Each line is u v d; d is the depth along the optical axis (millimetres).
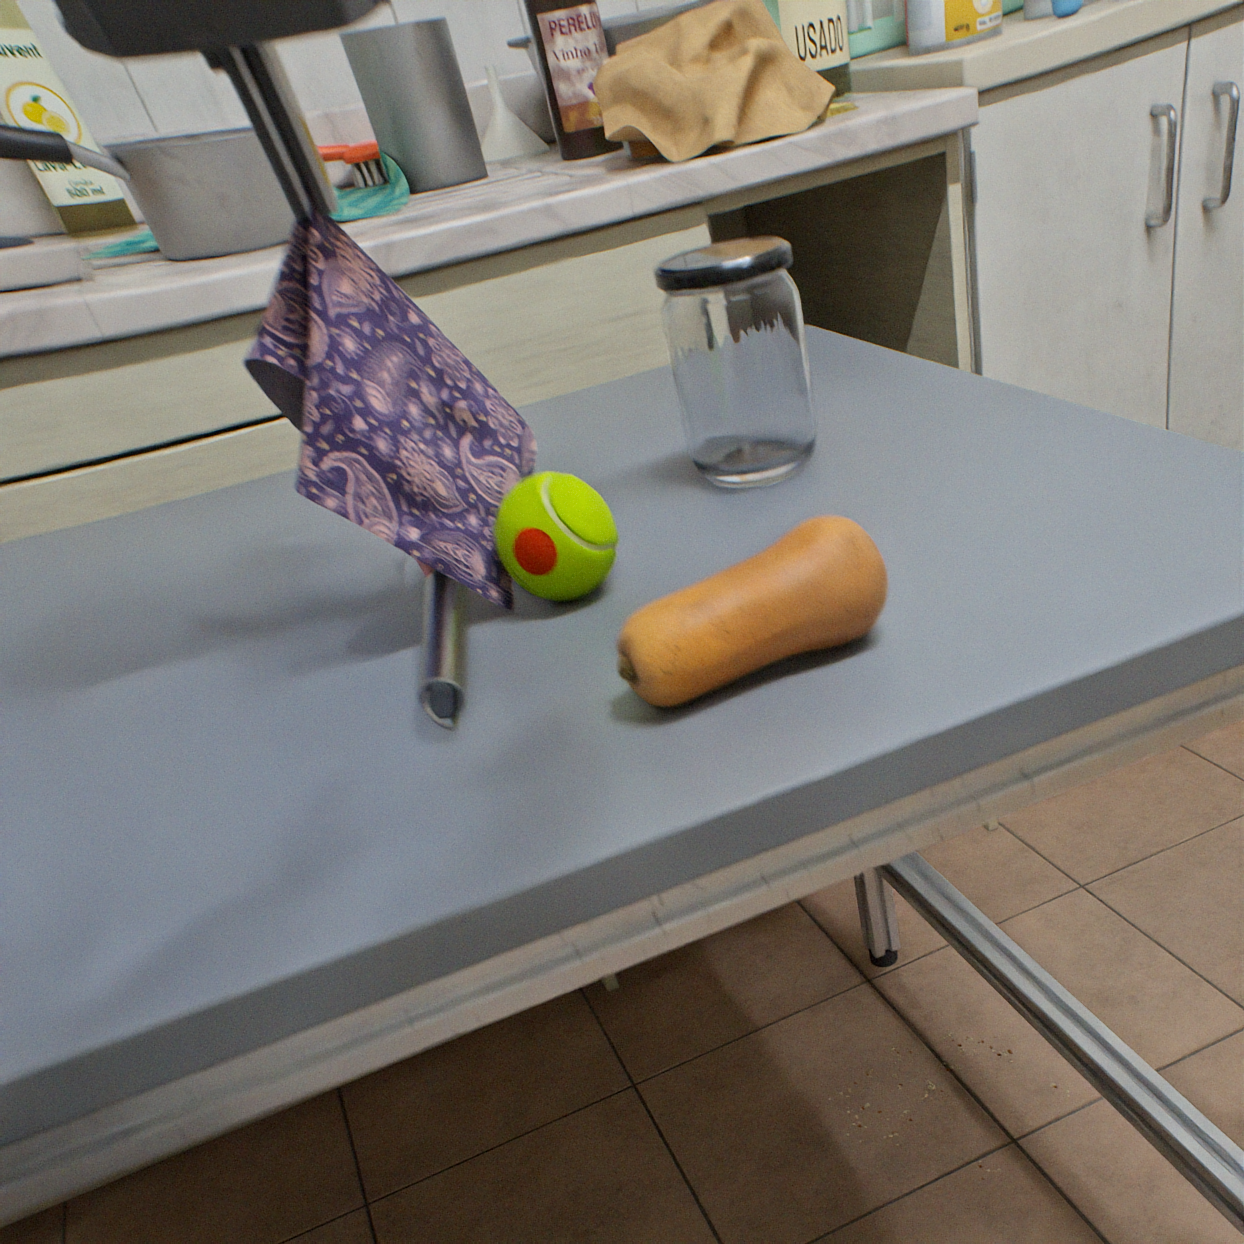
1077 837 1715
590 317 1169
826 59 1309
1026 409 826
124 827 554
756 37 1180
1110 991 1455
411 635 686
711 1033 1513
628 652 538
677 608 533
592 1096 1459
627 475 861
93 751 628
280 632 723
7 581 891
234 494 993
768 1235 1250
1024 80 1284
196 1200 1432
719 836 487
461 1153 1420
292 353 596
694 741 532
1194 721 578
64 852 544
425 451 631
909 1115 1349
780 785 490
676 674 533
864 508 728
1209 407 1589
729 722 540
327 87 1475
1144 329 1490
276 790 559
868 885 1473
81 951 476
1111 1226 1192
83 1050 425
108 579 861
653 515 783
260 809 547
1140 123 1360
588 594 692
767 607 539
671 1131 1390
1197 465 690
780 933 1653
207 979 446
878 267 1451
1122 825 1720
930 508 709
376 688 634
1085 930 1552
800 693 551
